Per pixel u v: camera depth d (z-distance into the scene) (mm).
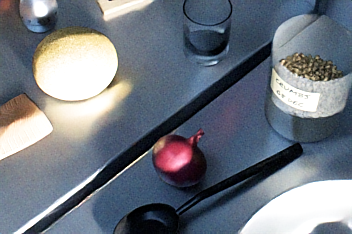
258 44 1169
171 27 1179
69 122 1030
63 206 959
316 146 1038
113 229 920
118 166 1015
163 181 976
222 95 1089
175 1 1223
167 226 925
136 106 1060
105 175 1000
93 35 1069
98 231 917
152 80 1097
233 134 1040
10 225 912
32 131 996
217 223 939
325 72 1056
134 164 991
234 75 1143
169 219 928
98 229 919
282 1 1246
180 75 1109
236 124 1053
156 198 957
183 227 931
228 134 1040
